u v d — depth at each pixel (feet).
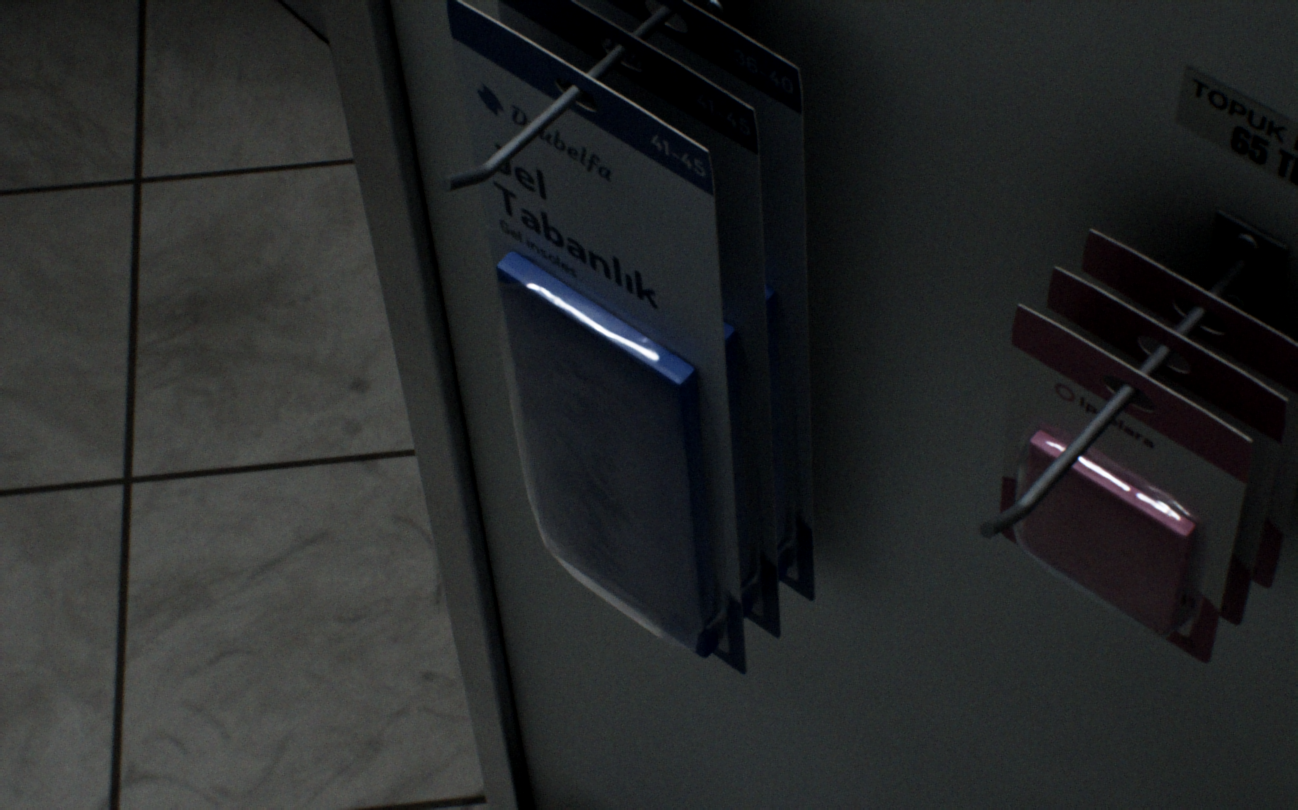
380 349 7.298
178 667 6.735
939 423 3.179
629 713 4.513
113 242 7.561
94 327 7.385
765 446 3.191
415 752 6.563
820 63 2.844
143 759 6.586
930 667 3.630
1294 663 3.010
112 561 6.930
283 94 7.868
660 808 4.721
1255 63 2.391
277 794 6.513
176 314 7.401
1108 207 2.675
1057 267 2.549
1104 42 2.510
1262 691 3.096
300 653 6.743
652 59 2.749
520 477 4.149
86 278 7.489
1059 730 3.500
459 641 4.745
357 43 3.462
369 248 7.510
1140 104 2.535
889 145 2.860
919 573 3.469
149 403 7.225
